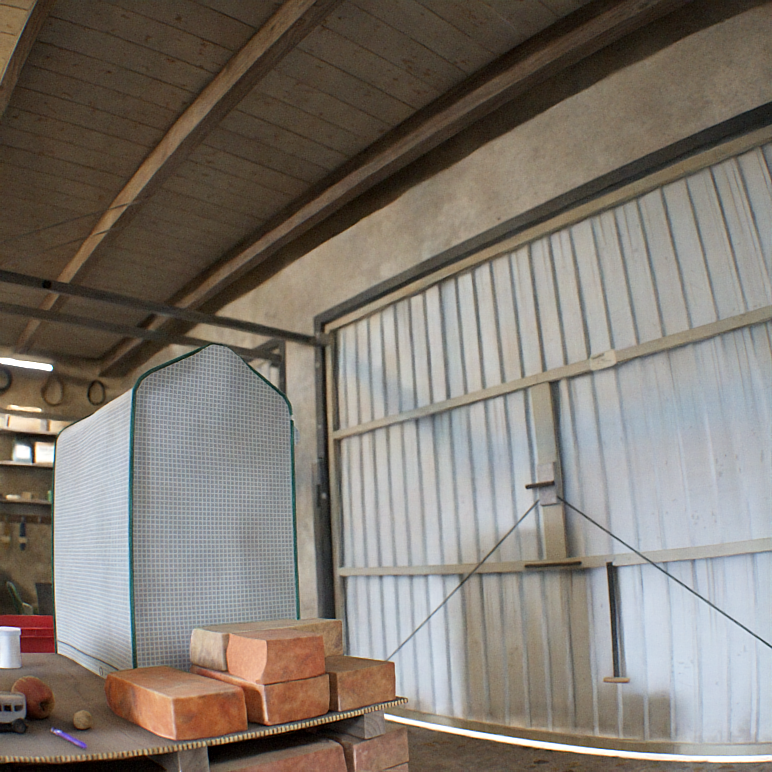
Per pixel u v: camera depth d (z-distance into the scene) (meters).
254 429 1.246
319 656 0.909
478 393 2.734
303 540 3.503
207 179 3.261
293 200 3.548
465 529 2.751
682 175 2.151
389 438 3.186
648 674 2.031
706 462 1.989
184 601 1.067
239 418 1.225
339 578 3.264
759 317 1.880
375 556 3.152
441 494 2.883
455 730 2.579
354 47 2.410
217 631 0.968
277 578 1.207
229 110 2.473
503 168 2.764
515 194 2.695
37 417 4.947
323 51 2.420
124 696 0.838
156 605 1.031
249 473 1.223
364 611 3.159
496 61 2.499
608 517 2.248
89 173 3.063
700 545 1.980
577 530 2.345
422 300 3.111
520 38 2.386
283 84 2.598
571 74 2.532
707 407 2.031
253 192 3.430
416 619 2.885
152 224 3.659
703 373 2.058
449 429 2.876
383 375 3.260
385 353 3.296
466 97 2.607
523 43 2.397
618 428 2.254
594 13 2.143
